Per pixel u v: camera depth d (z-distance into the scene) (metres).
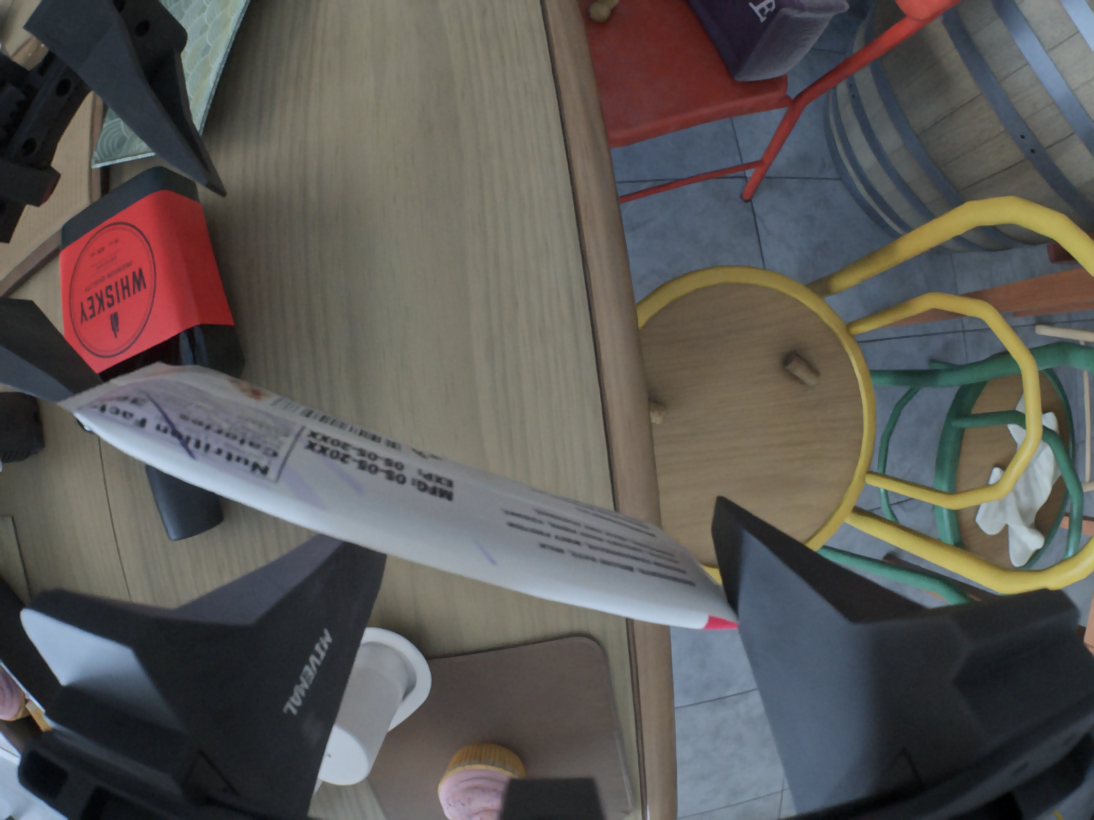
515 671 0.320
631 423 0.322
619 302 0.320
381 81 0.313
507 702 0.320
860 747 0.061
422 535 0.087
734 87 0.610
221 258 0.313
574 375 0.320
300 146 0.312
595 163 0.318
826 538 0.629
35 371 0.085
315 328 0.315
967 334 1.104
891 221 1.014
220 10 0.300
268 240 0.313
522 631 0.322
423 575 0.320
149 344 0.253
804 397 0.625
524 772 0.312
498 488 0.110
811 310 0.627
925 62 0.611
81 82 0.095
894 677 0.056
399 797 0.320
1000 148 0.573
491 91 0.315
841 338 0.624
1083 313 1.118
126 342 0.252
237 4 0.299
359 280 0.316
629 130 0.610
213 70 0.299
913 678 0.053
